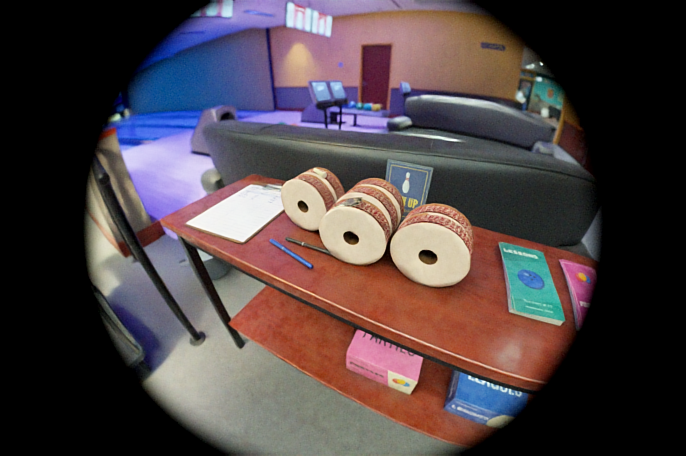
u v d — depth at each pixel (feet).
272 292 3.529
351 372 2.537
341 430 2.546
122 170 4.605
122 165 4.574
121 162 4.534
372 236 1.369
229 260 1.669
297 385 3.014
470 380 2.066
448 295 1.337
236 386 2.951
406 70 20.303
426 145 2.274
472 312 1.229
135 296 4.158
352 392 2.349
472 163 2.120
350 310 1.258
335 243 1.515
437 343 1.084
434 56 18.617
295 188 1.727
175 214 2.131
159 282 2.703
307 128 2.979
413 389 2.358
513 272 1.418
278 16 19.616
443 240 1.187
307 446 2.376
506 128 9.022
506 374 0.931
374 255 1.445
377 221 1.342
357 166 2.460
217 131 3.586
